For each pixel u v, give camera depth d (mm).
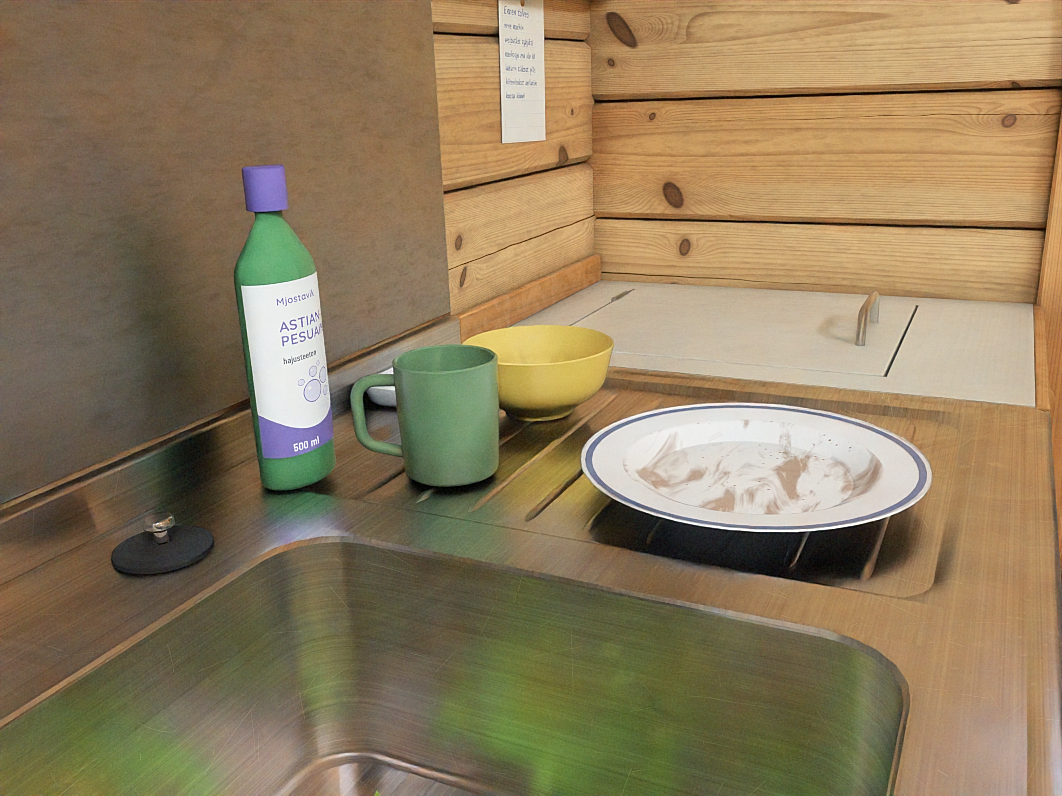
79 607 573
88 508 652
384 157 934
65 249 628
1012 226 1199
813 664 524
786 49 1246
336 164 869
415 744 666
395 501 718
